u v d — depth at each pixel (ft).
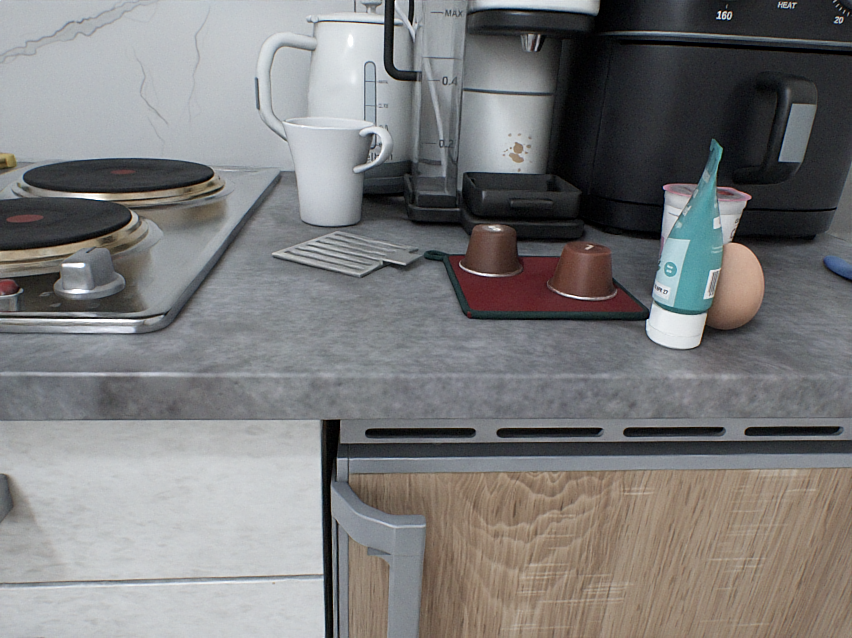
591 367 1.089
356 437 1.180
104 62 2.483
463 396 1.056
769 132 1.773
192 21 2.451
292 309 1.263
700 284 1.115
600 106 1.866
